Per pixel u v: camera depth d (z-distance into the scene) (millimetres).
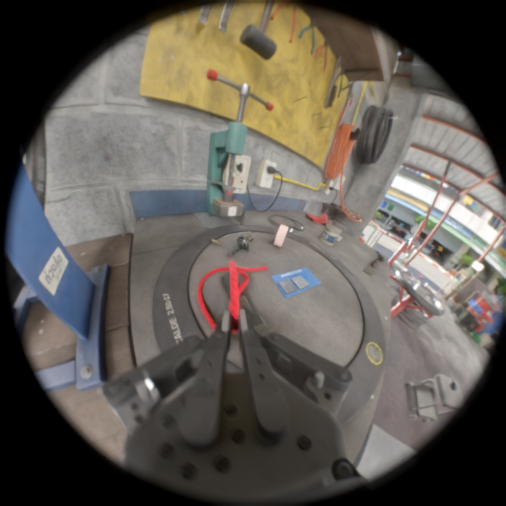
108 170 230
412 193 6686
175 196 397
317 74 334
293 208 905
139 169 285
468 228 4112
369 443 118
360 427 82
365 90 566
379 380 127
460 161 978
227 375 53
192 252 278
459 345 924
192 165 376
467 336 1075
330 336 189
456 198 1598
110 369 106
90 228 264
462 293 1714
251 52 201
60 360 72
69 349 91
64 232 209
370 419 88
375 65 251
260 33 133
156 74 148
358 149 872
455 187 1525
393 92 662
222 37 142
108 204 274
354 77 389
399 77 523
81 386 63
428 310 621
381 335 195
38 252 59
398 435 323
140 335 127
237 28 132
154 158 294
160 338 131
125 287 213
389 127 759
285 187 726
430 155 1505
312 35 181
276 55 231
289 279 282
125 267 250
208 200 454
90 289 153
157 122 241
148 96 174
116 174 250
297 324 198
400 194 7459
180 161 347
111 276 219
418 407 387
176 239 309
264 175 539
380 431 134
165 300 172
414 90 500
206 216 469
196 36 118
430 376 647
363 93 543
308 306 234
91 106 117
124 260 264
